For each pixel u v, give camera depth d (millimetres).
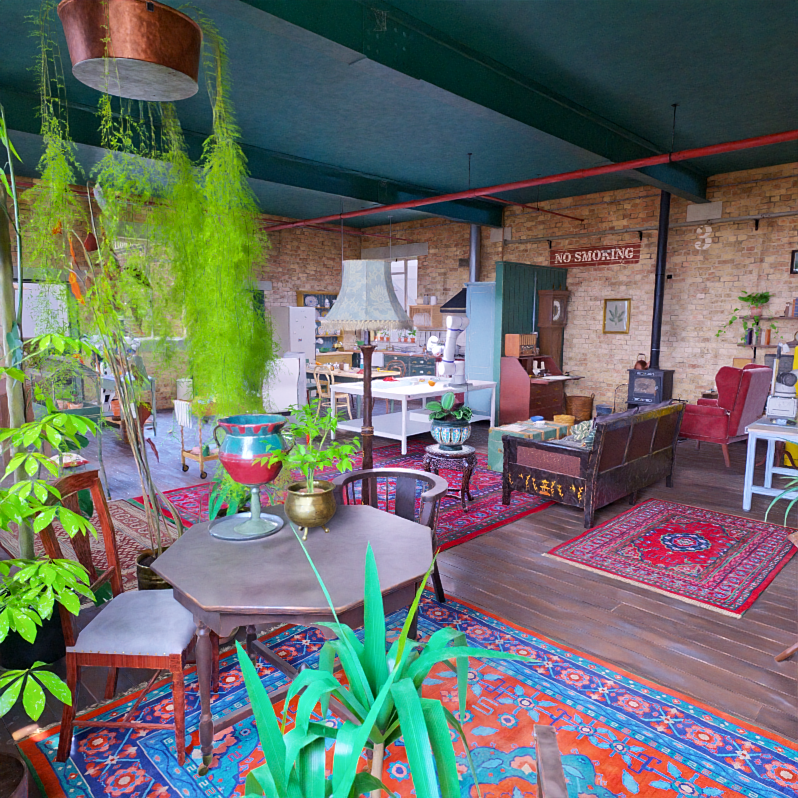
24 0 3770
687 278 8444
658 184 7070
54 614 2744
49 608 1666
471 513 4863
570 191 9159
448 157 7262
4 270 2565
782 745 2259
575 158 7284
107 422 8396
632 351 9081
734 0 3703
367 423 3833
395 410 10310
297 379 7381
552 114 5308
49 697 2519
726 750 2229
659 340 8421
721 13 3856
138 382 3132
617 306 9162
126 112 5780
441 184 8722
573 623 3143
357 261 3593
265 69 4740
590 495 4515
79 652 2083
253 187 9031
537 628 3090
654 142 6624
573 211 9544
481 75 4562
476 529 4501
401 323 3589
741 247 7941
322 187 7679
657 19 3928
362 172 8026
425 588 3514
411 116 5802
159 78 2473
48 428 1663
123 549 4076
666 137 6444
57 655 2778
